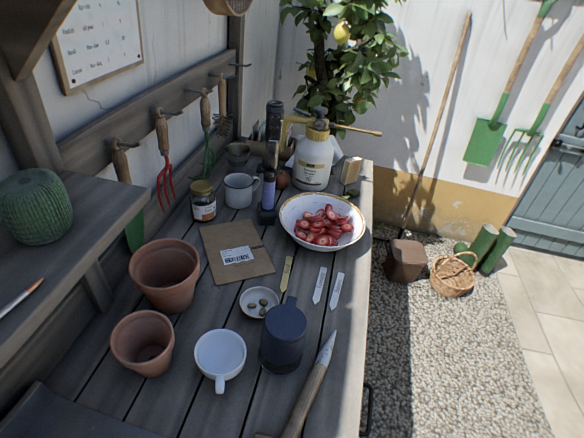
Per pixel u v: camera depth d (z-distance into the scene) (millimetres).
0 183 311
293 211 921
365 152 2057
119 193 429
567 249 2154
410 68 1685
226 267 780
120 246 695
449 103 1745
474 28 1481
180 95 800
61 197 335
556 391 1409
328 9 970
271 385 568
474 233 2225
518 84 1582
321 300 734
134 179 751
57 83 463
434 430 1248
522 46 1471
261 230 904
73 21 445
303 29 1688
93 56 506
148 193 445
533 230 2106
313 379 558
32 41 311
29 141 390
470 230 2219
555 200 1957
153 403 516
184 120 934
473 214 2136
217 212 947
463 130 1816
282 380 578
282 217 855
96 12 483
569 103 1568
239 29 1046
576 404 1370
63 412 481
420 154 1976
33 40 310
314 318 694
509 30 1444
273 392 558
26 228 313
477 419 1289
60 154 464
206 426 498
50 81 449
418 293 1863
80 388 517
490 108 1698
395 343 1588
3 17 301
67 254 334
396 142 1968
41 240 330
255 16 1300
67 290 314
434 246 2209
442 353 1551
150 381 546
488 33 1477
